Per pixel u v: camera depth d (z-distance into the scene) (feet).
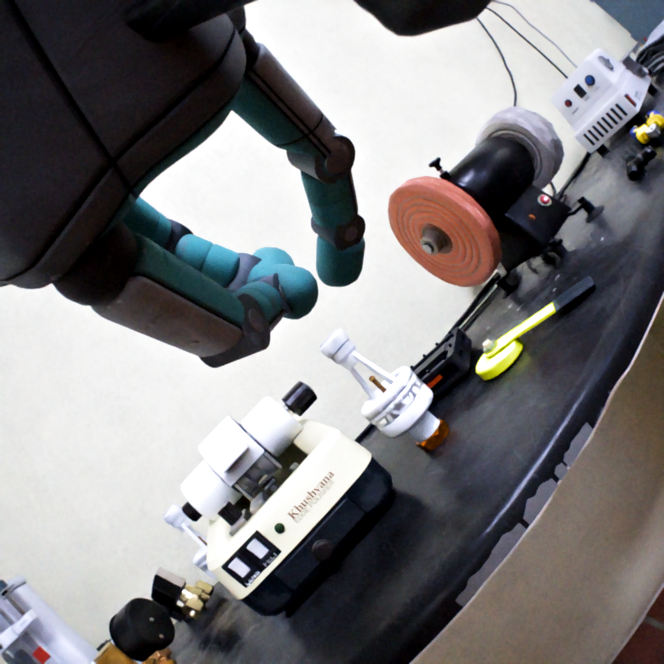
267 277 0.468
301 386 1.302
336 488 0.940
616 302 0.766
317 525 0.914
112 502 1.782
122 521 1.772
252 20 2.374
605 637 1.937
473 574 0.582
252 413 1.261
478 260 1.344
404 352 2.088
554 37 2.775
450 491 0.802
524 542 1.992
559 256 1.274
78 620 1.632
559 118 2.554
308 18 2.432
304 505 0.918
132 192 0.216
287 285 0.474
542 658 1.876
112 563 1.724
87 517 1.749
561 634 1.915
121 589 1.704
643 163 1.132
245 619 1.083
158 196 2.071
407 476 1.064
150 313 0.266
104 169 0.187
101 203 0.196
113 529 1.758
